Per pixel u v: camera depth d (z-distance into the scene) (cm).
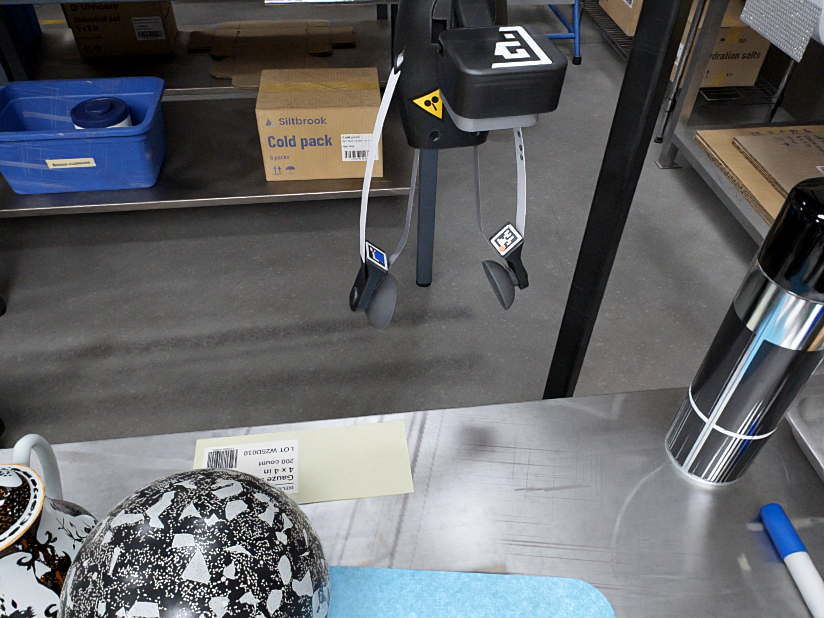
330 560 45.8
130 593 31.1
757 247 196.8
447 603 43.5
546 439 53.6
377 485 50.1
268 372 157.3
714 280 185.2
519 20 332.1
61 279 180.8
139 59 217.5
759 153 199.5
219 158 172.3
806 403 54.0
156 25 214.1
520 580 44.7
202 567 31.8
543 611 43.3
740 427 45.4
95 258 187.7
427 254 173.0
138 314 171.2
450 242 196.0
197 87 202.9
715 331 170.2
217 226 199.9
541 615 43.1
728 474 49.3
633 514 48.8
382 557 46.0
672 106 231.5
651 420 55.2
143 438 53.0
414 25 33.5
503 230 45.1
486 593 44.1
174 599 30.9
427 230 167.4
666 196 216.2
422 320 171.3
